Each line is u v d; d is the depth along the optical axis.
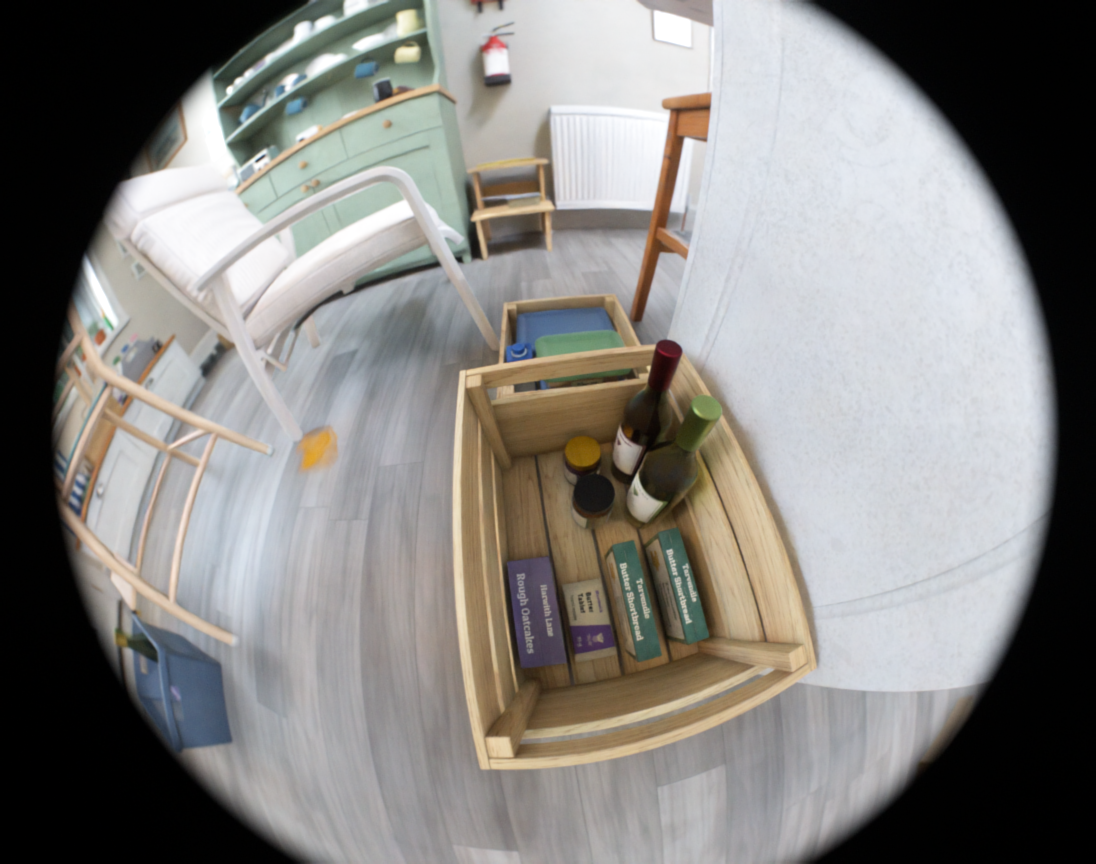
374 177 0.315
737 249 0.245
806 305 0.182
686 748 0.243
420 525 0.501
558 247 1.255
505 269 1.120
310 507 0.520
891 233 0.071
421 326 0.898
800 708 0.230
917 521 0.087
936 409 0.074
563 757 0.130
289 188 0.606
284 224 0.278
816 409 0.196
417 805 0.167
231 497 0.528
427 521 0.505
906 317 0.085
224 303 0.291
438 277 1.144
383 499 0.533
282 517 0.502
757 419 0.288
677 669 0.289
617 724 0.185
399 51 0.333
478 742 0.137
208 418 0.772
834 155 0.079
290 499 0.531
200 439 0.693
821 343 0.176
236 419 0.732
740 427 0.324
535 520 0.492
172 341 0.661
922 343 0.077
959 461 0.055
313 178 0.627
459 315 0.914
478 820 0.163
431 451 0.598
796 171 0.125
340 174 0.670
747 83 0.095
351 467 0.582
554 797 0.206
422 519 0.508
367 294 1.156
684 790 0.187
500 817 0.173
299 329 0.660
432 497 0.534
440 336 0.848
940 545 0.062
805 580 0.204
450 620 0.400
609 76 0.686
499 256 1.228
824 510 0.189
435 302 0.994
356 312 1.051
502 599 0.340
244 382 0.882
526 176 1.180
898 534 0.103
